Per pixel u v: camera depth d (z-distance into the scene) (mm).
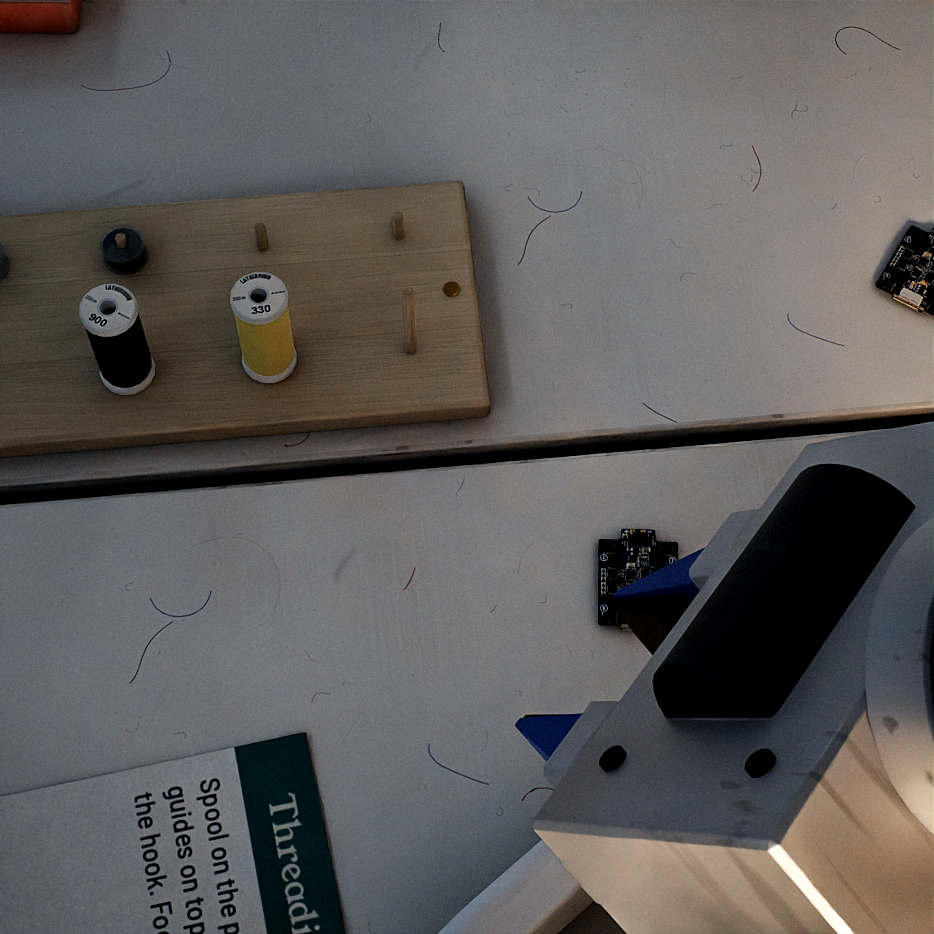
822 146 885
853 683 331
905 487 376
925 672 312
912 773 319
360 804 736
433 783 740
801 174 878
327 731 750
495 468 805
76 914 713
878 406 821
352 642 767
